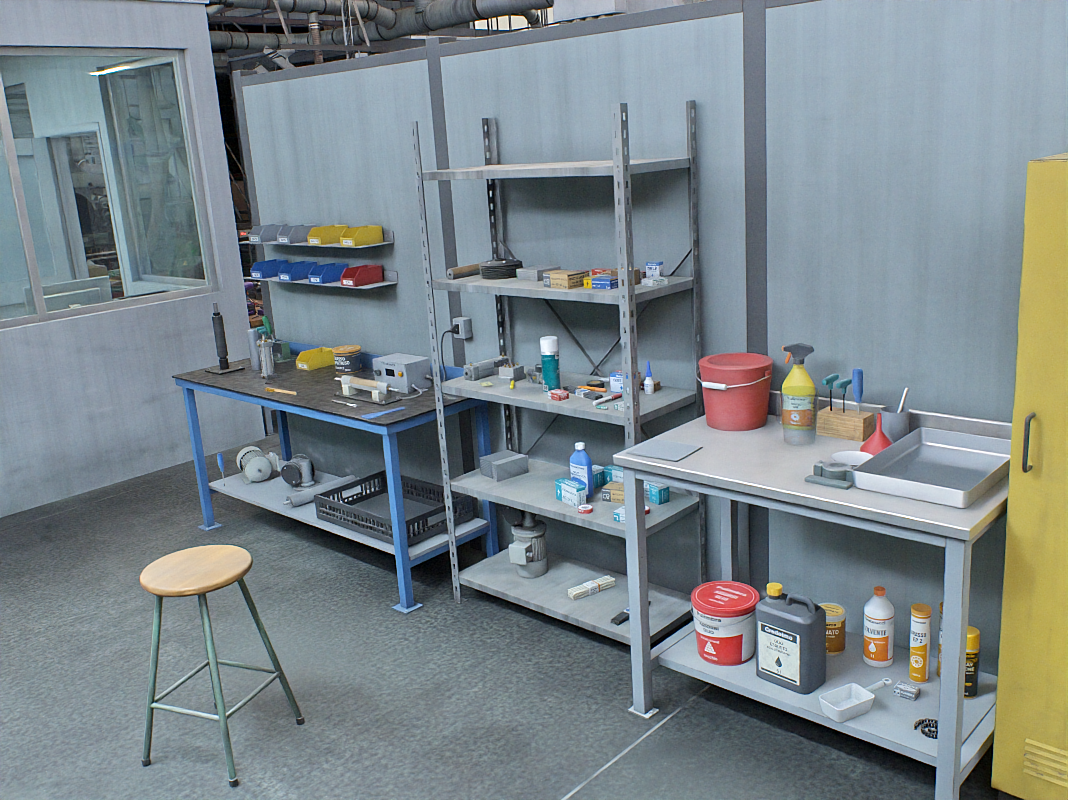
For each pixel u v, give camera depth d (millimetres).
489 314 4178
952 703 2471
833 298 3115
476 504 4521
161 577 2994
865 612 3062
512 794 2876
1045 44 2558
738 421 3147
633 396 3214
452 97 4032
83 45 5459
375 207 4521
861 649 3179
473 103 3962
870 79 2880
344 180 4627
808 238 3125
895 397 3052
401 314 4571
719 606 3098
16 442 5463
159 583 2953
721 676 3079
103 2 5508
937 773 2544
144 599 4315
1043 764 2534
